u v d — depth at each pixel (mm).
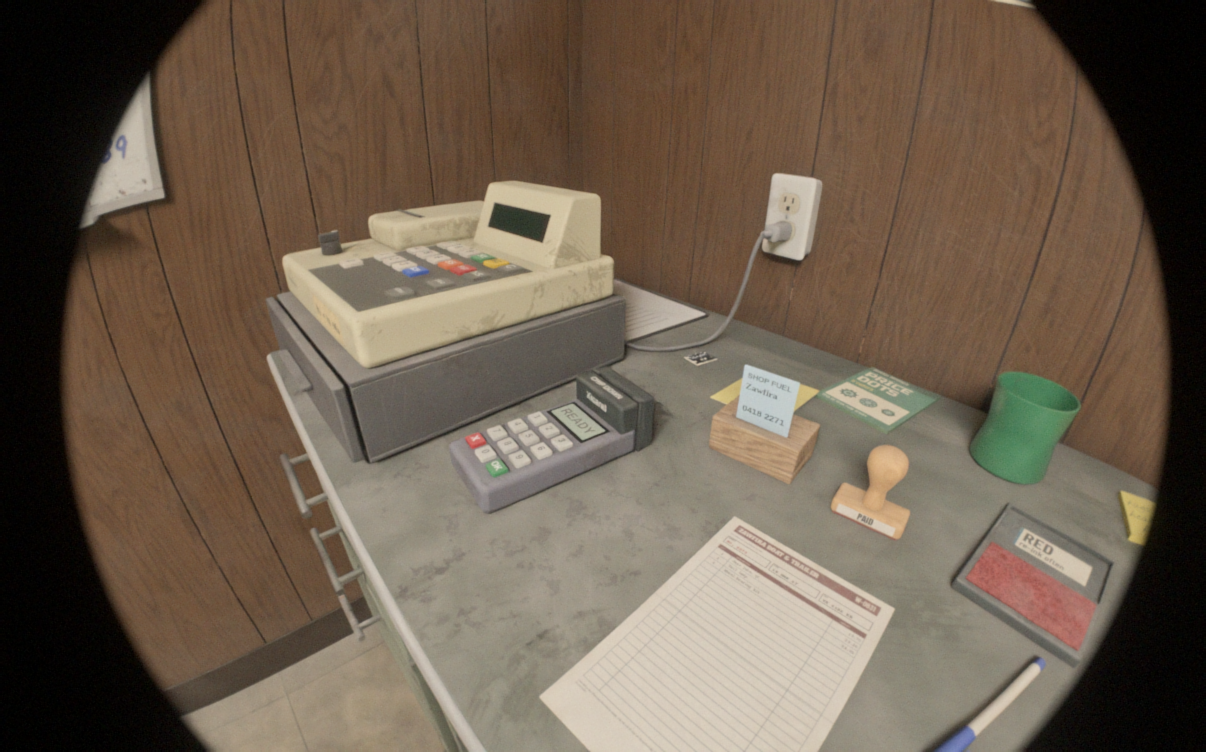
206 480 735
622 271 1034
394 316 428
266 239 684
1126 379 451
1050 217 474
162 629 739
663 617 326
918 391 608
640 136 883
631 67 846
